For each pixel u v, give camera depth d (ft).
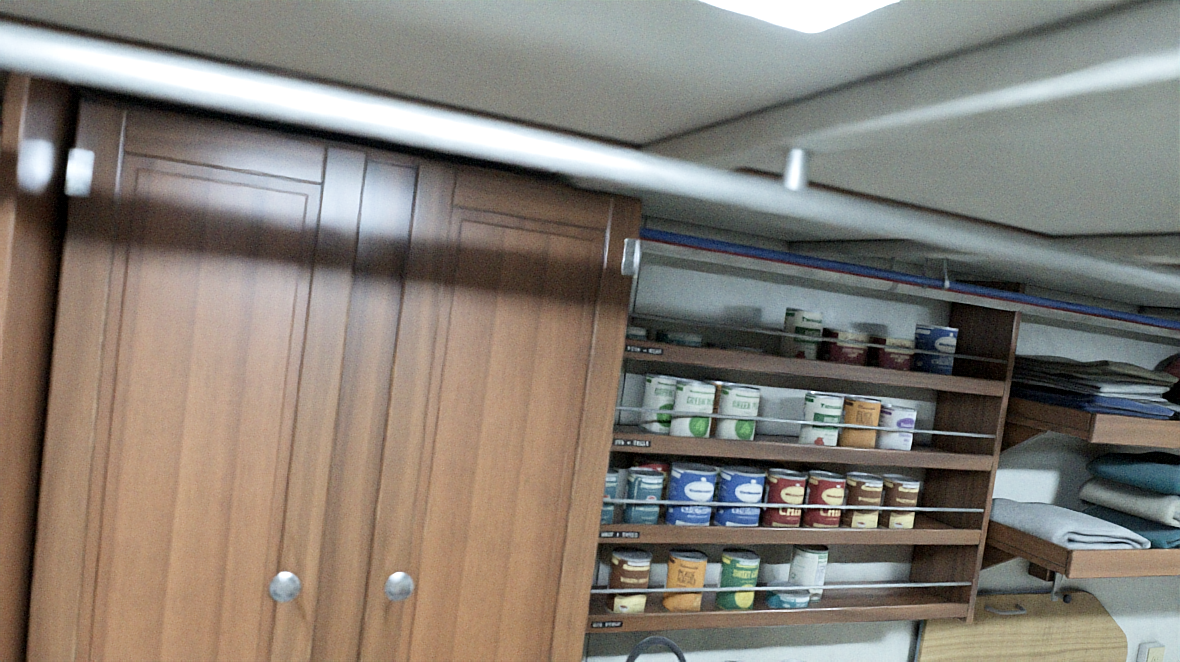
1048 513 5.800
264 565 3.232
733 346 4.926
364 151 3.223
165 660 3.126
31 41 1.458
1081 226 3.347
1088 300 6.771
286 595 3.258
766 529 5.031
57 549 2.949
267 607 3.266
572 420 3.679
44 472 2.912
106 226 2.914
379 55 2.148
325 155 3.172
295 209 3.152
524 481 3.604
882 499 5.633
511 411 3.552
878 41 1.554
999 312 5.776
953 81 1.535
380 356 3.375
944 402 6.163
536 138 1.827
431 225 3.344
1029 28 1.385
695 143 2.498
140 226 2.960
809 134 1.957
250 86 1.599
